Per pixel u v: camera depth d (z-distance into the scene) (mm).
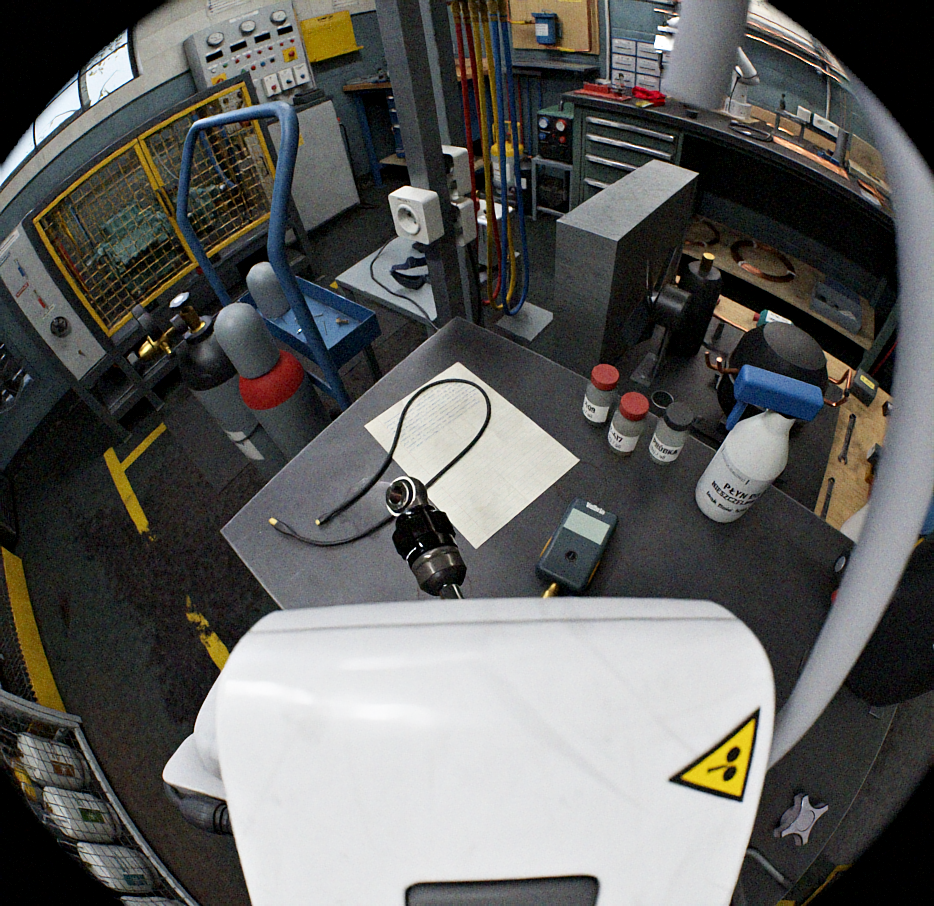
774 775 319
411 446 592
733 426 384
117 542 1564
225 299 957
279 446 902
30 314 1166
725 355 783
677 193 583
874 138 926
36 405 1896
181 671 1252
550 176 2616
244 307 666
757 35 964
